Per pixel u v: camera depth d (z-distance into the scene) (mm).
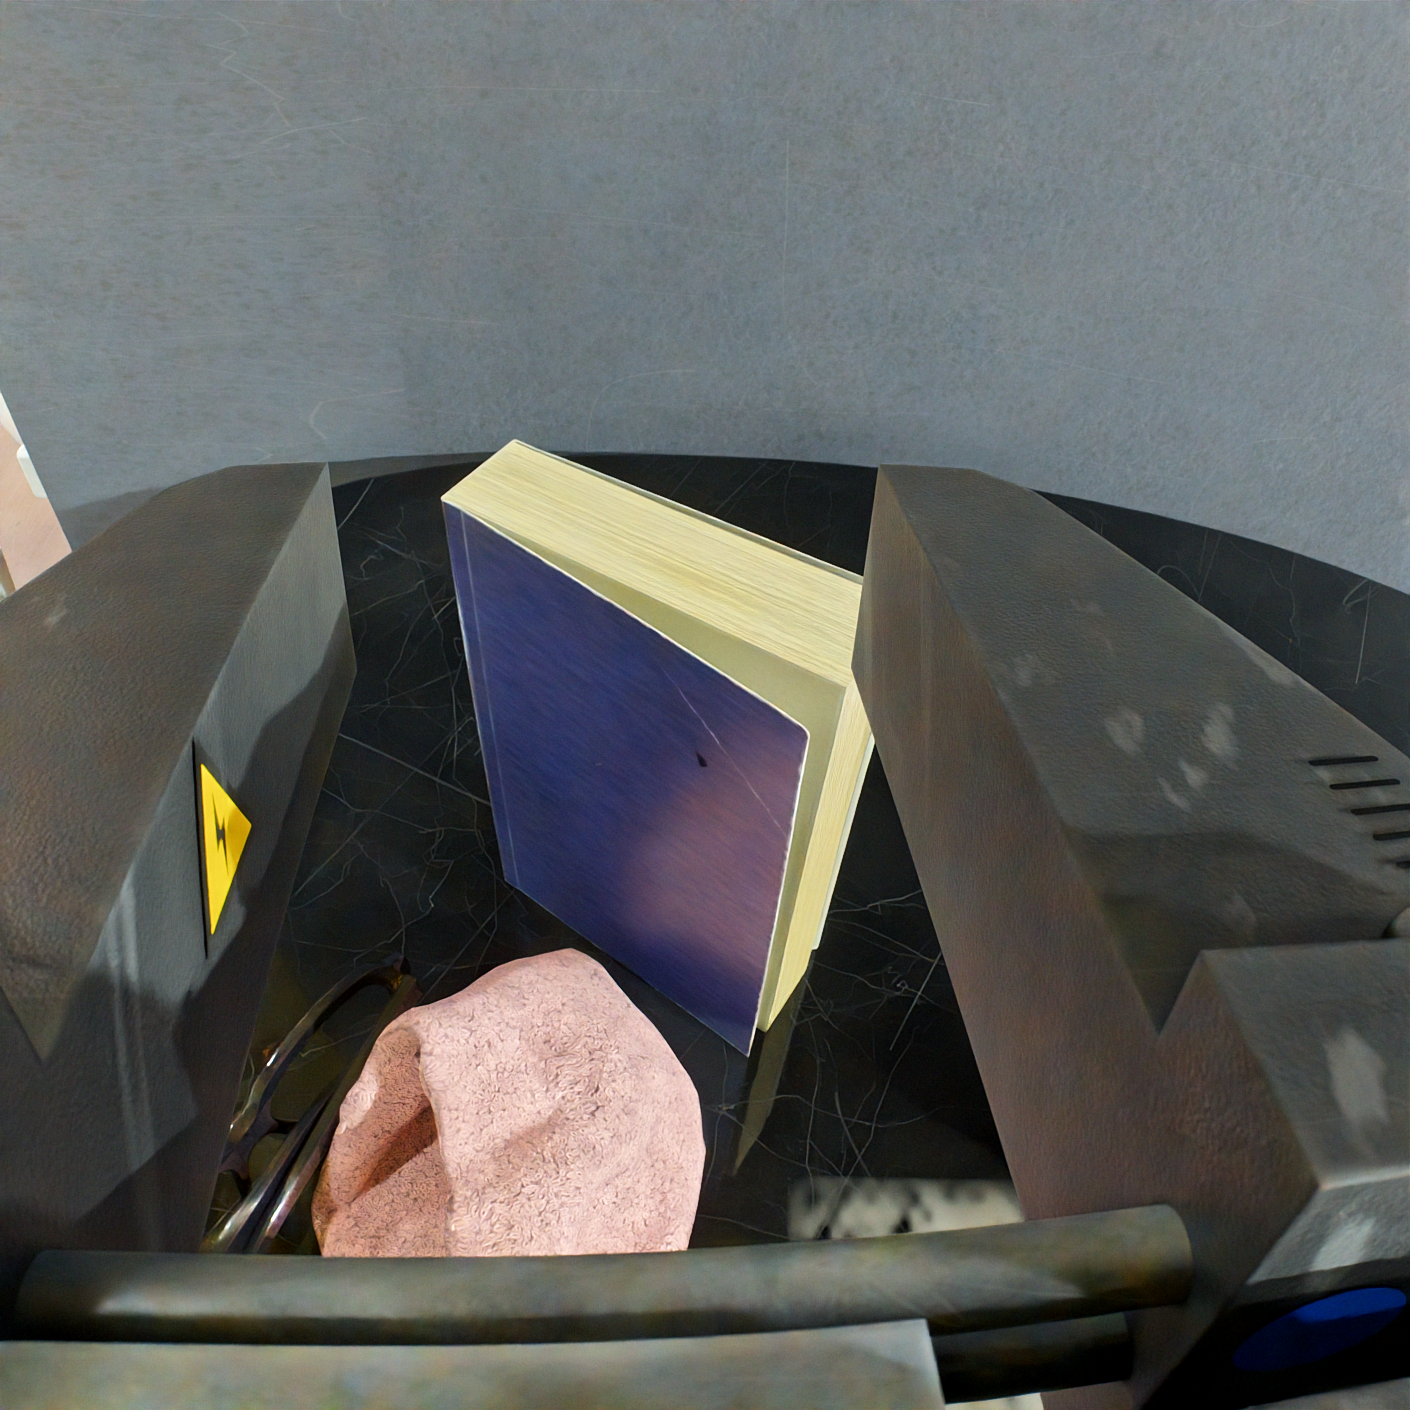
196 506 96
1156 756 74
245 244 505
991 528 101
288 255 511
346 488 532
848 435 593
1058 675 81
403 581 493
